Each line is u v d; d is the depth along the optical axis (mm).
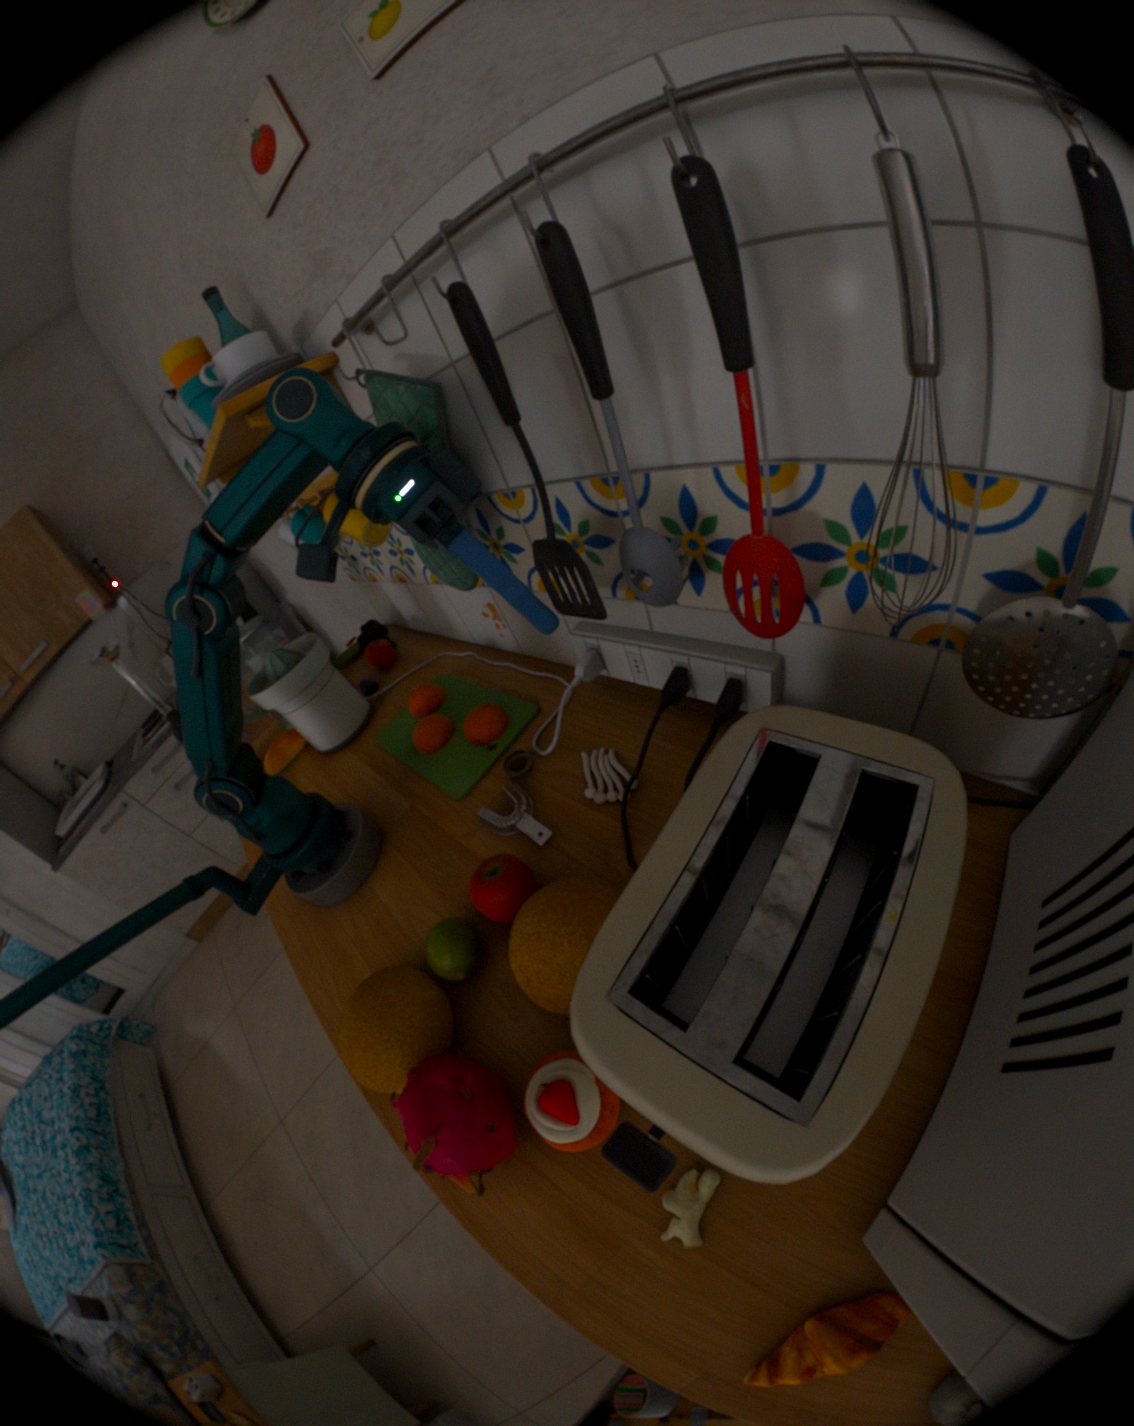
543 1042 327
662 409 288
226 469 664
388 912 476
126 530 1401
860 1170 180
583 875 428
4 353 569
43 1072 748
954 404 164
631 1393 174
